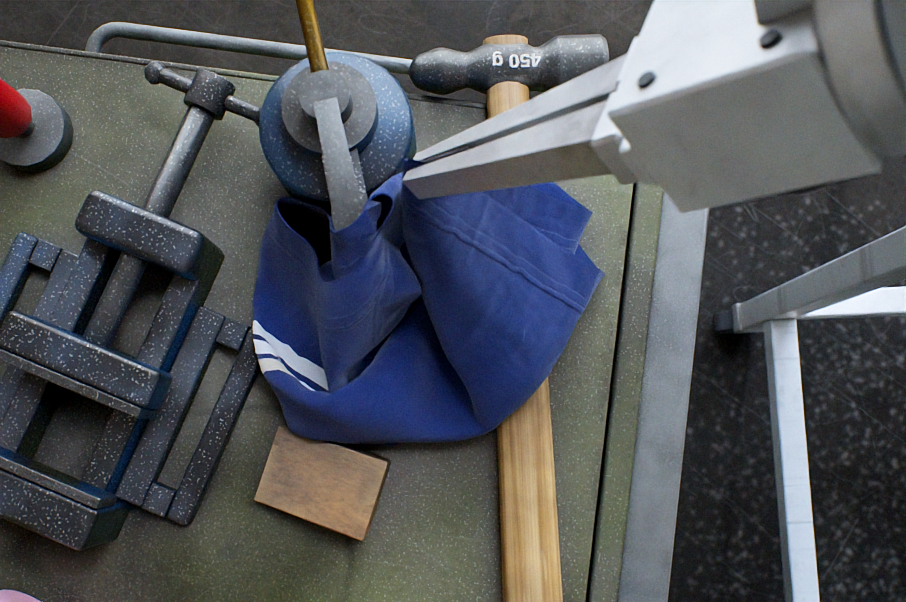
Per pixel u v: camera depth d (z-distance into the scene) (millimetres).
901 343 1389
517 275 487
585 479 525
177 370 520
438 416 505
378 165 465
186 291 510
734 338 1389
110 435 501
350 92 445
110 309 491
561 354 533
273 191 543
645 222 547
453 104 549
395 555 520
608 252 539
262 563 520
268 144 468
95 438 527
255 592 518
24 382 504
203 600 517
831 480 1366
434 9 1444
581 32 1440
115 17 1441
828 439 1373
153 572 519
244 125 547
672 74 291
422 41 1438
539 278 497
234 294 536
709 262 1401
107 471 499
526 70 531
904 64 251
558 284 504
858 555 1354
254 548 521
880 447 1372
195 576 519
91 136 546
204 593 518
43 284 537
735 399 1379
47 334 481
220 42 642
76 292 510
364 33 1439
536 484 505
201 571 519
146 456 515
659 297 546
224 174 544
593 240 540
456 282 460
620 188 544
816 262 1402
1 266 528
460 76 535
